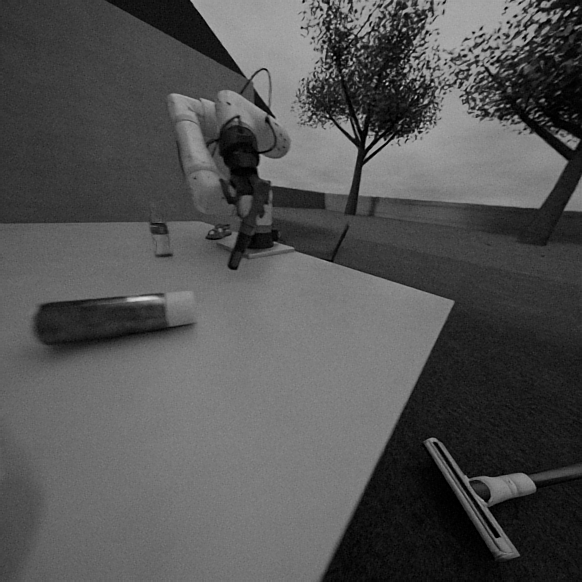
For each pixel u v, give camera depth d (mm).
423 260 4542
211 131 857
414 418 1092
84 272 533
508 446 1002
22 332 315
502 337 1913
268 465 189
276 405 244
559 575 649
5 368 256
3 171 1510
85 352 291
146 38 1777
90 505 156
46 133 1584
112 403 228
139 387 249
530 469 919
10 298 395
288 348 337
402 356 345
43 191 1670
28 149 1552
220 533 149
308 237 5893
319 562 141
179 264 651
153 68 1869
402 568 634
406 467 882
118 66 1721
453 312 2300
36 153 1584
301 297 515
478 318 2222
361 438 218
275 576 134
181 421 217
